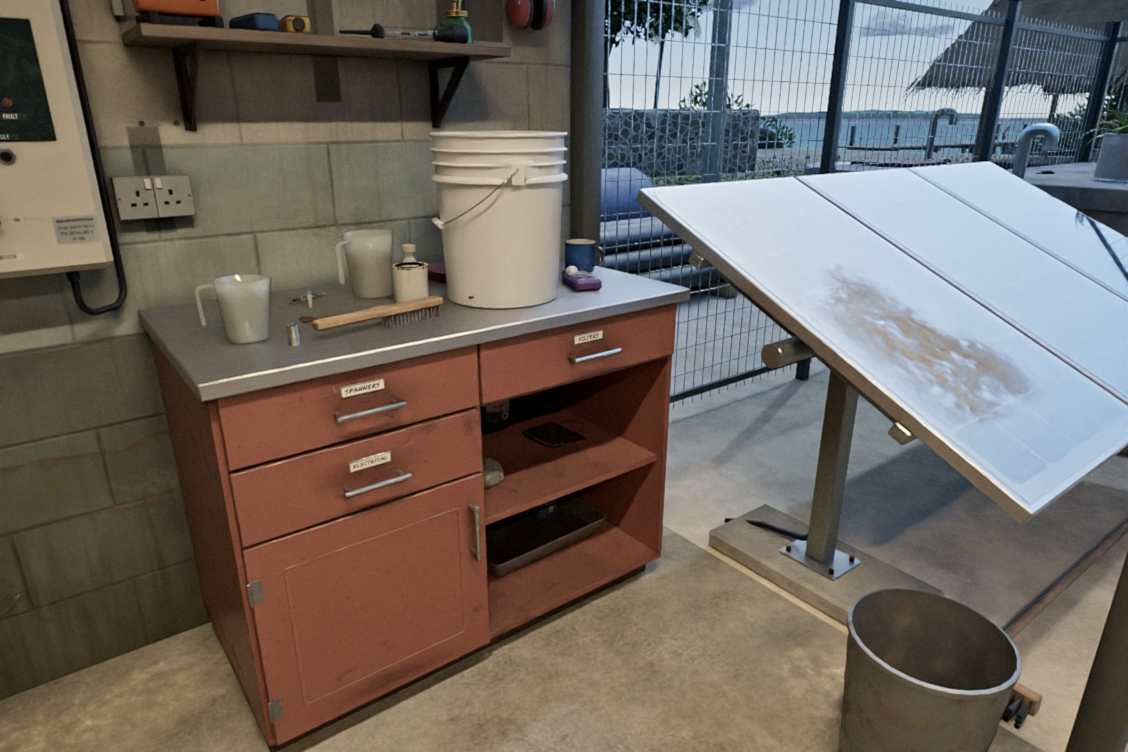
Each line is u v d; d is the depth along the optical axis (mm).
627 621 1903
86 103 1425
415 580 1524
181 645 1819
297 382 1251
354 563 1421
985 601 1980
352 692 1504
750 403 3353
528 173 1482
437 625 1595
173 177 1539
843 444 1915
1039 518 2389
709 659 1769
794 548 2104
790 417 3196
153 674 1724
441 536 1534
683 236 1828
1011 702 1603
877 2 3223
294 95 1678
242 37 1389
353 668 1488
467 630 1654
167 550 1785
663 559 2170
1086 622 1897
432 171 1938
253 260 1722
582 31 1961
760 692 1668
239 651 1500
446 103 1838
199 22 1470
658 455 1954
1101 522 2364
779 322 1761
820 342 1571
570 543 2080
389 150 1850
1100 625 1885
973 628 1392
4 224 1294
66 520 1630
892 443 2940
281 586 1338
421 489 1472
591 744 1530
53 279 1493
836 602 1890
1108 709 1254
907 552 2203
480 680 1704
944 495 2535
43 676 1690
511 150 1459
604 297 1688
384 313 1426
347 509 1380
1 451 1519
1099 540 2264
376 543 1439
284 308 1594
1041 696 1592
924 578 2079
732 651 1796
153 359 1649
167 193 1541
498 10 1927
